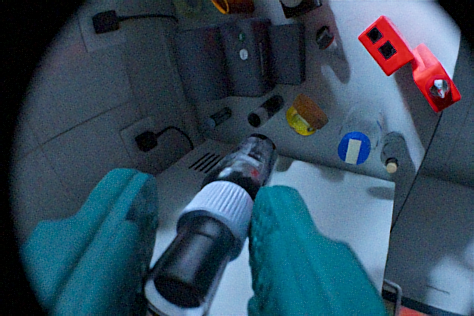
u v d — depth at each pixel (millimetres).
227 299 273
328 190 421
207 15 423
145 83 457
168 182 475
